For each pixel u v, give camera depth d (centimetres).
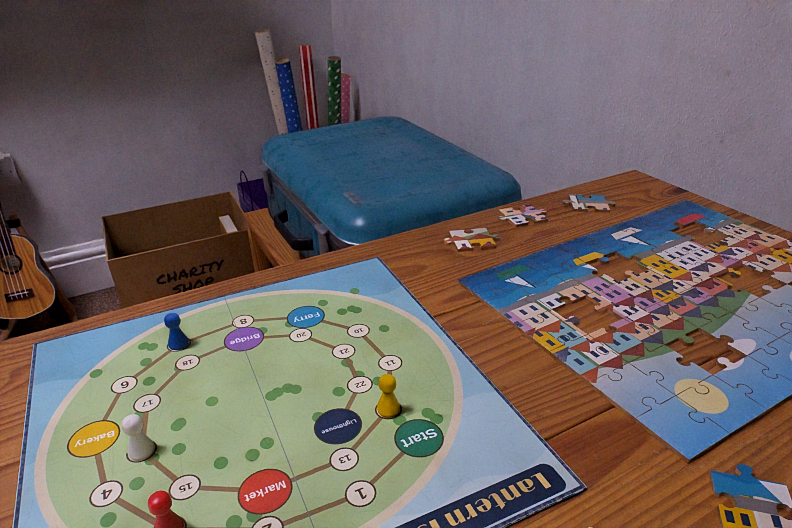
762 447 40.6
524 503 36.9
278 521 36.2
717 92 81.9
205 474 39.4
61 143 171.2
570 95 106.8
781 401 43.9
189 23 173.2
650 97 91.8
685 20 83.3
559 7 103.7
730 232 66.8
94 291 193.2
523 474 38.8
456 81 138.2
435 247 66.3
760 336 50.5
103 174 180.5
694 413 42.9
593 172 106.8
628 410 43.4
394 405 43.3
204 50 178.4
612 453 40.4
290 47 190.3
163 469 39.9
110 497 38.0
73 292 190.1
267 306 56.4
